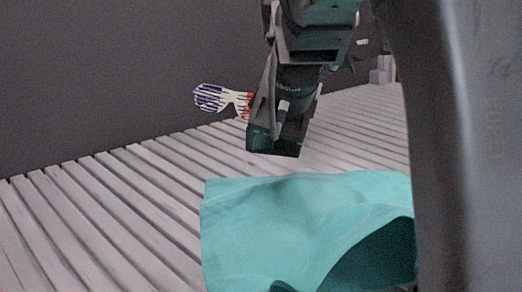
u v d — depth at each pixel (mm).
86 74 861
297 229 623
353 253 586
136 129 957
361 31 826
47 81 816
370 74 1390
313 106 640
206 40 1013
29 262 567
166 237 649
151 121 975
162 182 790
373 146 930
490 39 192
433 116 196
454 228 188
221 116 1088
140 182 791
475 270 183
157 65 953
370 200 716
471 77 190
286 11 431
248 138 659
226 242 585
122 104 924
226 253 575
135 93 937
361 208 610
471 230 184
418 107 207
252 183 747
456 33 189
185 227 672
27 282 528
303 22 416
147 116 967
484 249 184
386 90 1327
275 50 506
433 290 200
